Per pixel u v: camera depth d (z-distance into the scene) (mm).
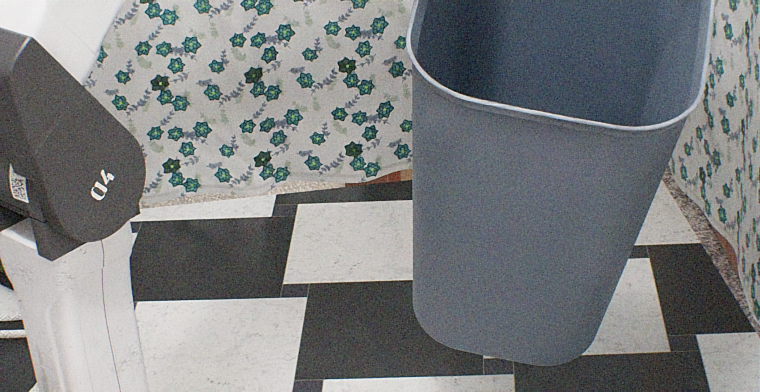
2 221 793
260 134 1572
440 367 1284
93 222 759
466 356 1297
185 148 1582
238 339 1345
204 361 1316
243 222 1545
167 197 1599
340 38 1532
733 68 1359
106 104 1552
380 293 1401
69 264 771
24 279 796
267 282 1433
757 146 1278
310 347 1326
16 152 729
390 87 1579
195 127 1572
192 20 1515
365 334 1339
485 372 1273
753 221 1305
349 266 1450
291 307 1389
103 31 754
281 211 1561
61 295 783
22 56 696
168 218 1564
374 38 1544
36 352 823
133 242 1522
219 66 1534
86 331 805
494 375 1268
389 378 1275
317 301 1395
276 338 1343
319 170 1610
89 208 755
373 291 1405
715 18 1378
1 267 1442
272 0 1522
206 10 1507
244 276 1446
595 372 1261
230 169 1589
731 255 3052
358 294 1402
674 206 1514
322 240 1500
